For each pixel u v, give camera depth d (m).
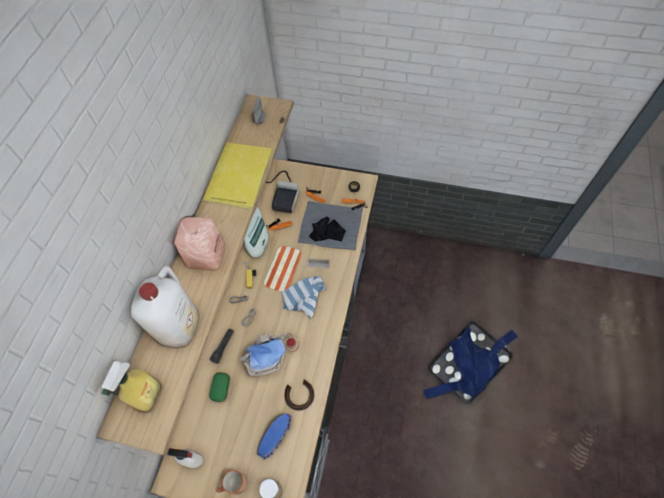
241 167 1.982
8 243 1.023
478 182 2.899
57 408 1.284
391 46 2.238
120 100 1.305
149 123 1.463
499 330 3.150
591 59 2.072
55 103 1.080
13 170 1.001
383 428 2.878
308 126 2.820
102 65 1.210
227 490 1.866
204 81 1.768
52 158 1.101
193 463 1.883
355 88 2.498
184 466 1.977
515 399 2.934
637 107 2.221
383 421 2.897
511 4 1.949
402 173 2.987
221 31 1.832
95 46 1.173
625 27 1.927
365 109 2.606
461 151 2.711
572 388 2.955
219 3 1.774
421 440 2.838
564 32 1.998
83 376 1.370
